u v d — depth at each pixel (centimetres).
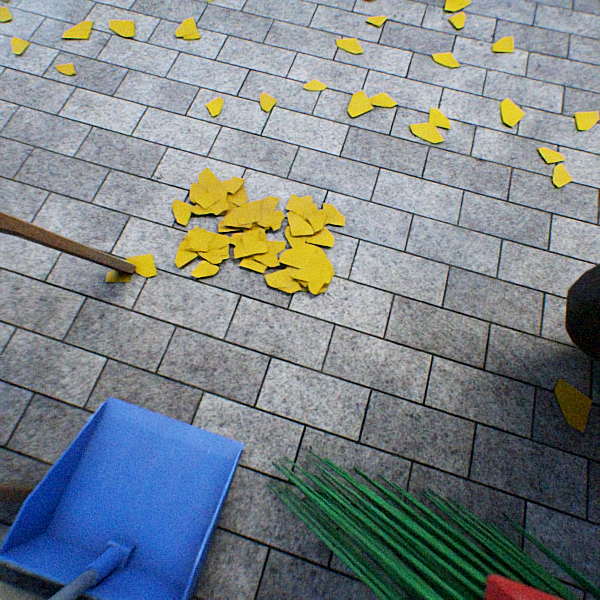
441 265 74.7
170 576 56.1
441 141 84.8
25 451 62.2
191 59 93.4
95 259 59.9
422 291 72.7
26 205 78.4
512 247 76.2
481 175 82.3
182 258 73.5
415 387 66.4
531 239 76.9
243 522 59.0
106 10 99.1
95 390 65.7
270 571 56.8
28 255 74.5
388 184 81.2
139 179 81.0
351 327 70.1
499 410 65.2
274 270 73.9
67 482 59.7
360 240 76.4
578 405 65.4
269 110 88.0
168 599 51.4
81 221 77.3
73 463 59.7
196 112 87.6
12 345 68.3
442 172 82.4
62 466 56.9
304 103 88.8
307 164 82.8
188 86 90.3
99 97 88.8
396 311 71.3
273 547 57.9
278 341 69.0
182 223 76.5
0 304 70.9
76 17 98.0
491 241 76.6
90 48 94.3
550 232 77.5
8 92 89.0
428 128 86.3
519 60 94.4
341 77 91.9
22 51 92.9
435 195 80.3
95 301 71.3
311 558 57.4
